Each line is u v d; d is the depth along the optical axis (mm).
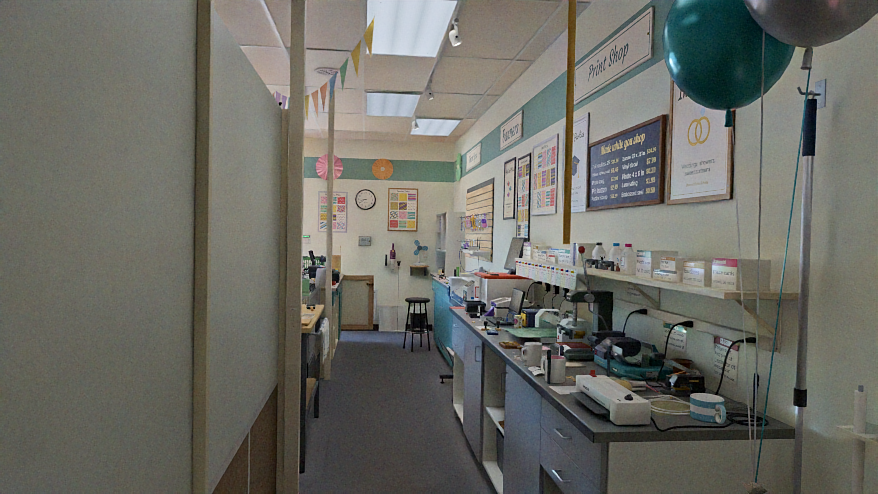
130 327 936
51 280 697
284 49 4648
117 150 875
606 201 3306
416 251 8978
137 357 967
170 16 1098
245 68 1775
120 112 884
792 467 1844
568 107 375
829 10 970
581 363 2702
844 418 1667
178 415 1188
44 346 685
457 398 4853
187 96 1210
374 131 8315
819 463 1755
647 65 2882
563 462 2117
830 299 1724
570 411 1980
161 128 1061
